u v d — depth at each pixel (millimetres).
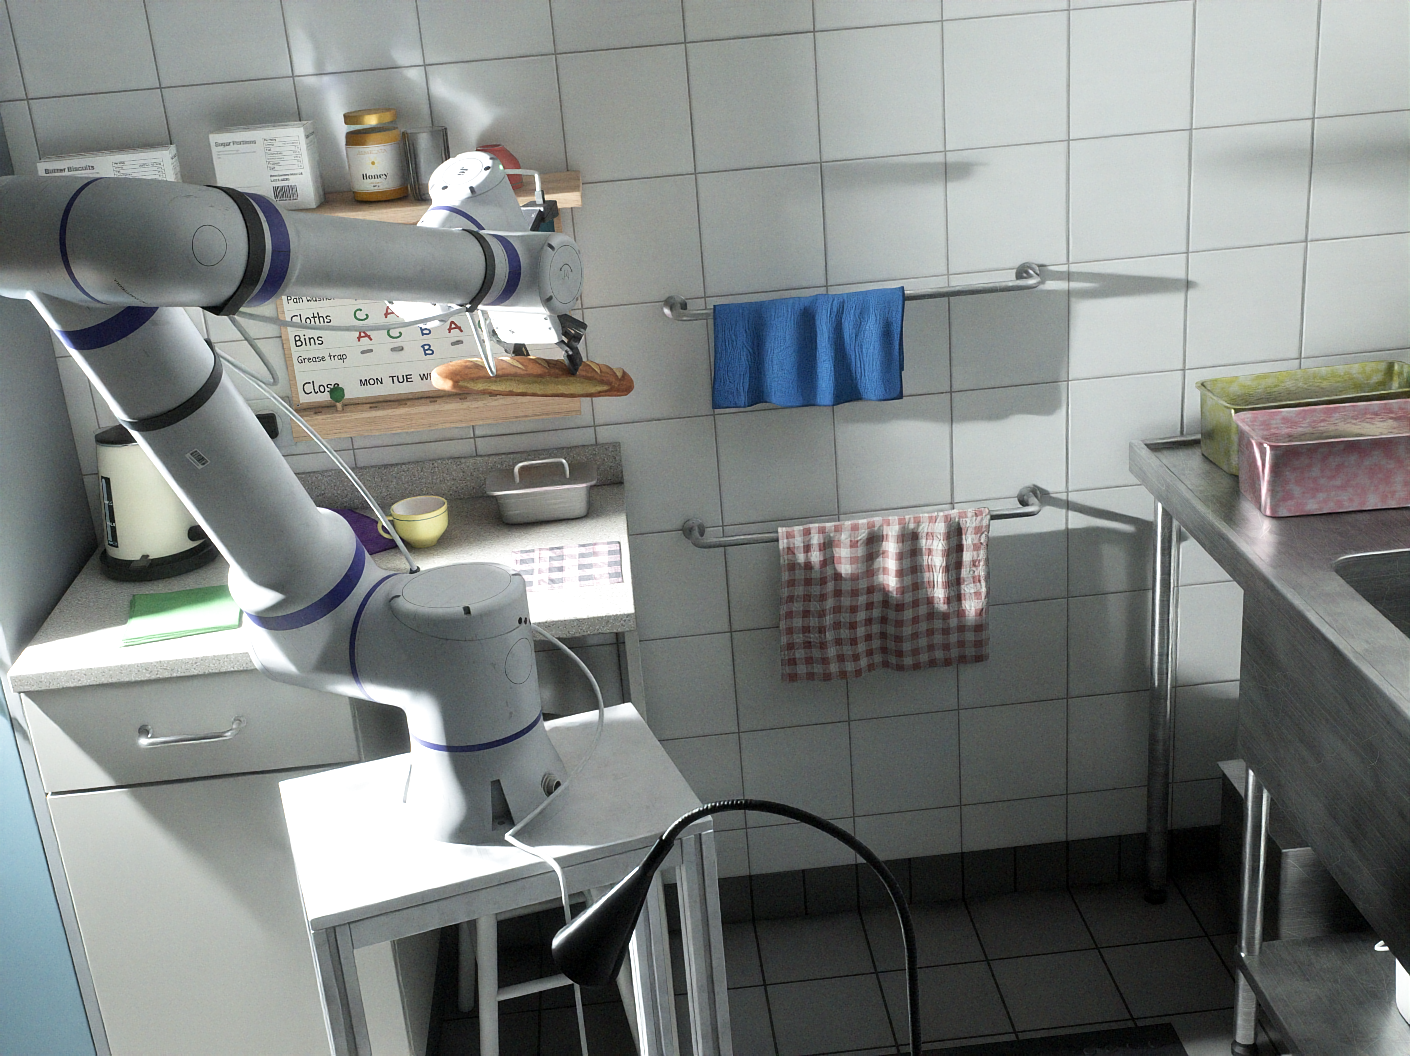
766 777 3024
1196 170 2683
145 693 2307
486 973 2642
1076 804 3094
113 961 2456
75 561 2642
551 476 2658
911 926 1058
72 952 2508
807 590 2803
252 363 2679
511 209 2150
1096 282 2738
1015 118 2632
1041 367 2783
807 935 3072
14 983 2520
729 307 2623
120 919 2432
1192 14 2595
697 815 1079
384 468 2743
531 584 2405
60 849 2384
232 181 2446
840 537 2773
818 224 2668
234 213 1552
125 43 2491
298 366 2672
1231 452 2639
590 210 2633
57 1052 2569
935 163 2647
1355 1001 2479
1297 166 2694
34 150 2536
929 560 2803
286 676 2008
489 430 2750
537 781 1948
